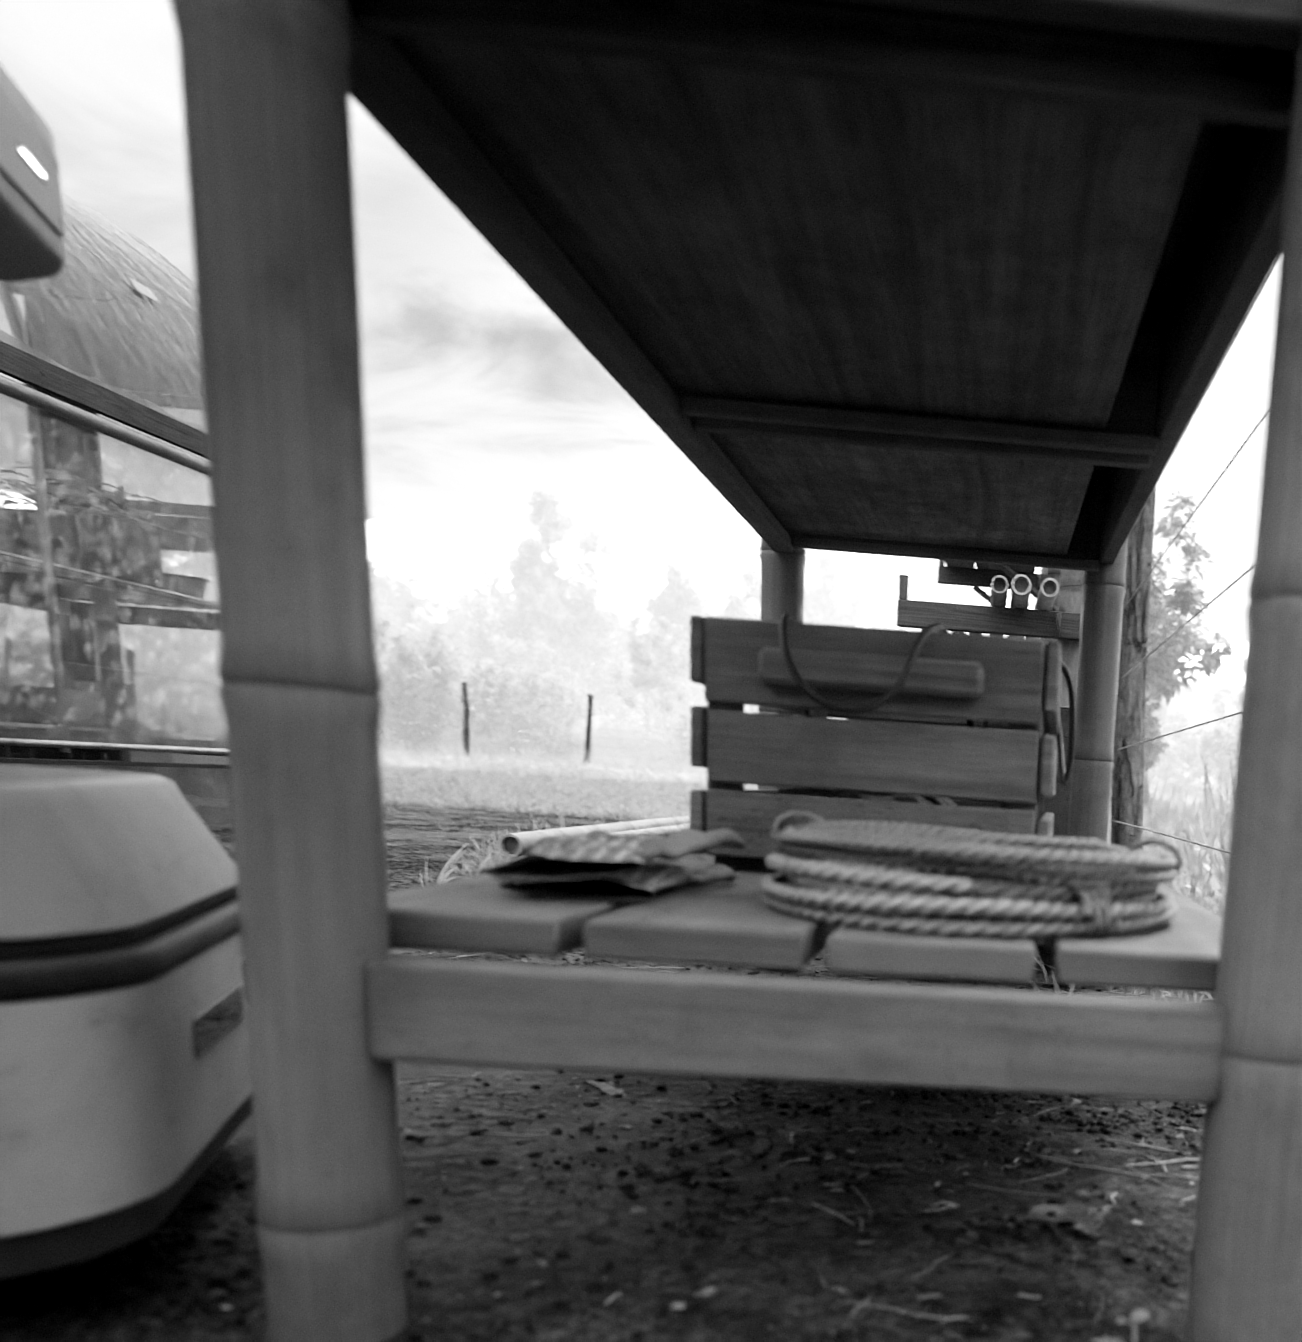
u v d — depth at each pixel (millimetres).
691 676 1067
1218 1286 703
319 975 635
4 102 759
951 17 621
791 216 845
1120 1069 684
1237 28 595
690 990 661
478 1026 658
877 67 624
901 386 1194
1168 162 740
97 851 695
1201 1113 1308
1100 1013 677
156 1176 709
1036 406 1228
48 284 5033
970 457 1435
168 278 5228
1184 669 14319
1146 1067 684
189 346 5284
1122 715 4372
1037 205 806
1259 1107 676
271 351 575
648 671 49330
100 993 661
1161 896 890
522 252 863
